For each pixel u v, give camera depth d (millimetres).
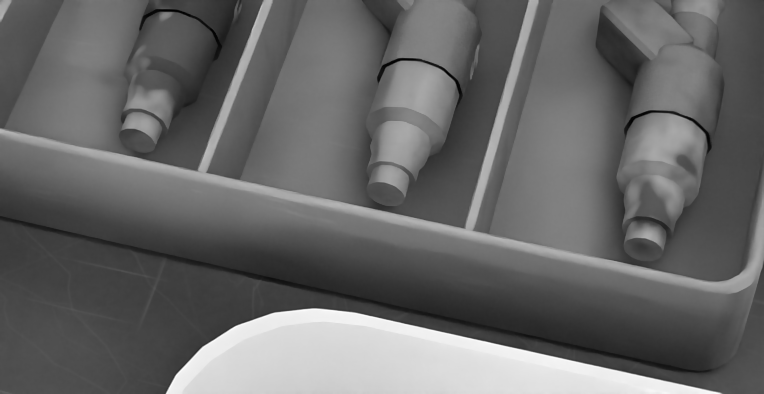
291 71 487
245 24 495
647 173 449
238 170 463
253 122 468
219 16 477
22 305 451
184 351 445
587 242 458
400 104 457
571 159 471
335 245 435
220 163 444
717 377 441
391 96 459
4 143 437
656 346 435
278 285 455
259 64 461
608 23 477
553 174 469
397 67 465
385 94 461
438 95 461
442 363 393
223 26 479
